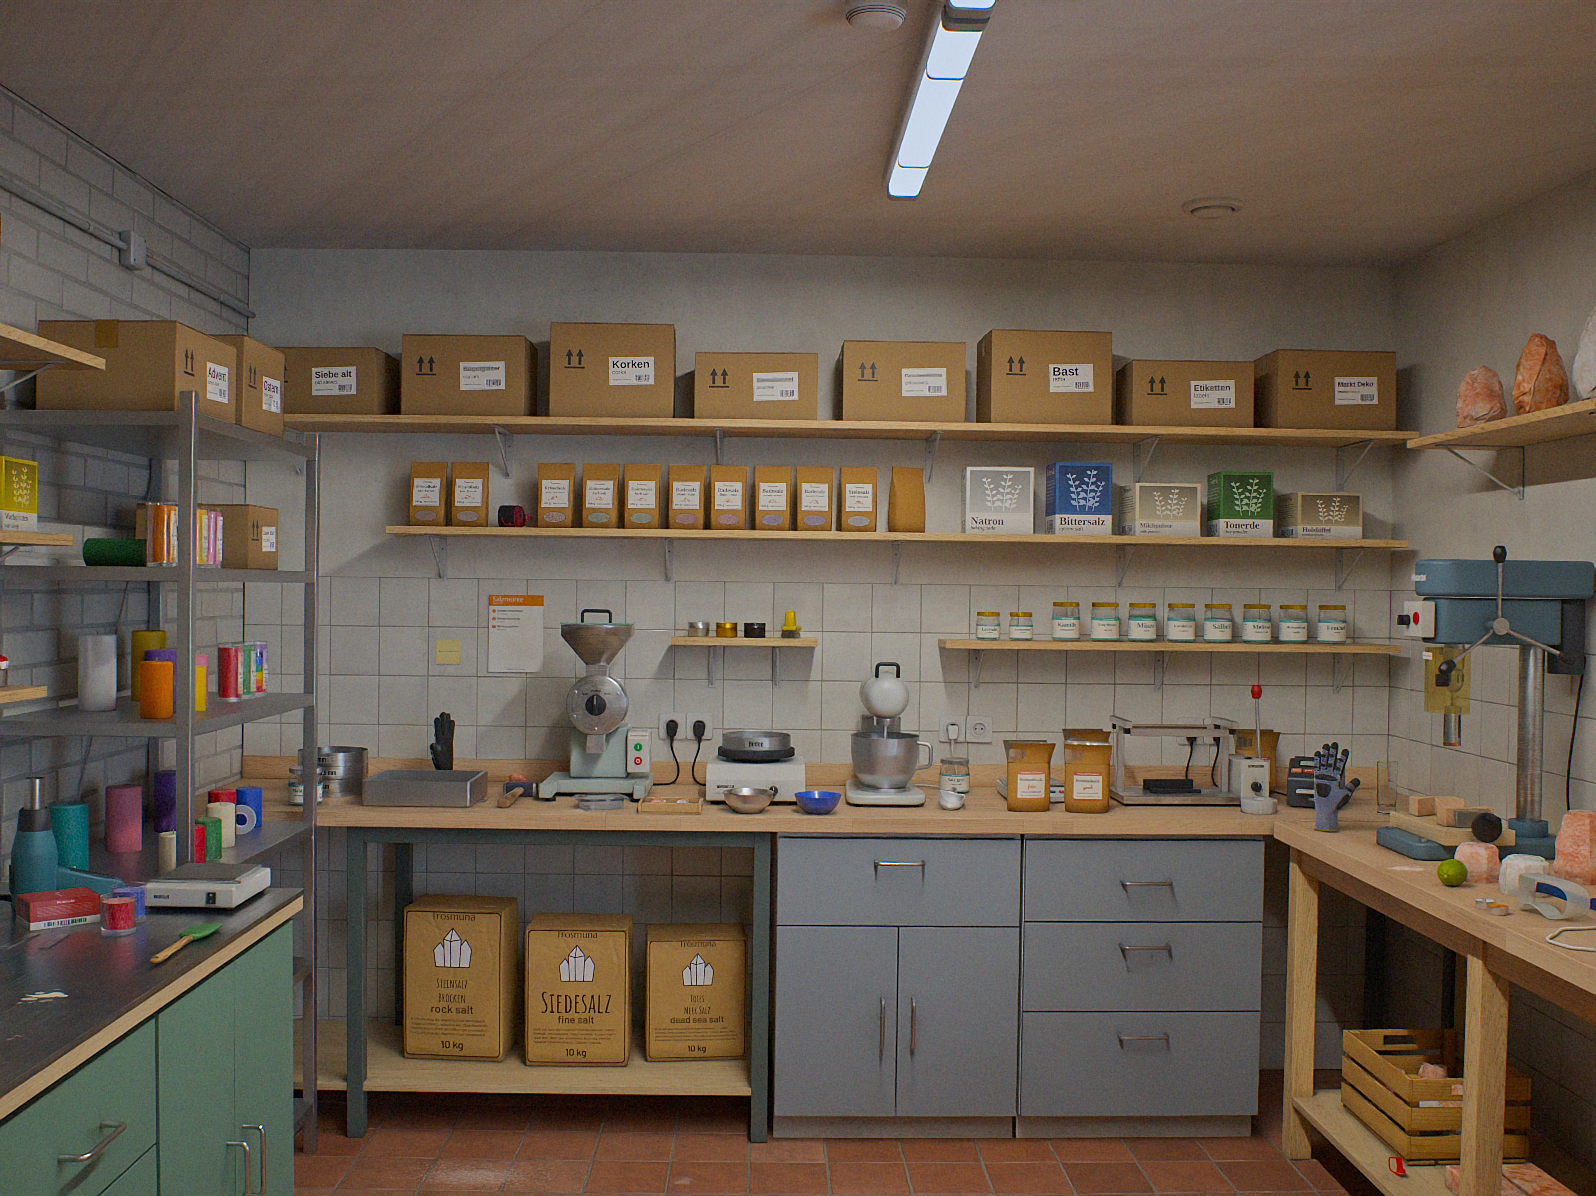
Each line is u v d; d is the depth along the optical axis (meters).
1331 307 4.627
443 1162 3.818
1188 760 4.602
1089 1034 3.992
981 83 3.002
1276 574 4.630
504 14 2.659
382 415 4.269
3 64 2.905
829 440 4.598
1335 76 2.910
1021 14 2.632
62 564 3.357
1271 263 4.600
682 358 4.587
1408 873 3.223
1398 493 4.587
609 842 3.987
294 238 4.425
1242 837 4.017
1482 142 3.309
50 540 2.797
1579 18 2.570
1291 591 4.632
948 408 4.328
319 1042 4.319
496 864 4.587
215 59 2.889
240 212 4.110
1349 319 4.629
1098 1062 3.994
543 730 4.587
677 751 4.596
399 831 3.975
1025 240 4.360
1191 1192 3.682
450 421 4.273
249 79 3.008
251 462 4.562
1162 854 3.993
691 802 4.082
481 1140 3.979
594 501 4.433
